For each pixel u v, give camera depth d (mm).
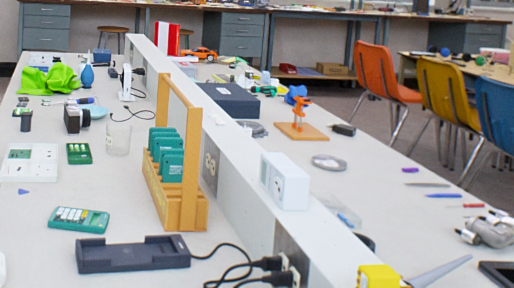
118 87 2124
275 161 920
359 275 642
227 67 2687
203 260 914
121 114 1753
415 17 5255
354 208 1153
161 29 2773
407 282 788
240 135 1237
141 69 2189
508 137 2539
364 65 3772
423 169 1414
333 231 803
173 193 1033
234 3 5445
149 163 1193
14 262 874
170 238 935
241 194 1000
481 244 1028
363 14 5181
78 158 1340
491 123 2628
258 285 851
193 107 983
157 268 873
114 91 2055
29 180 1185
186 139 984
